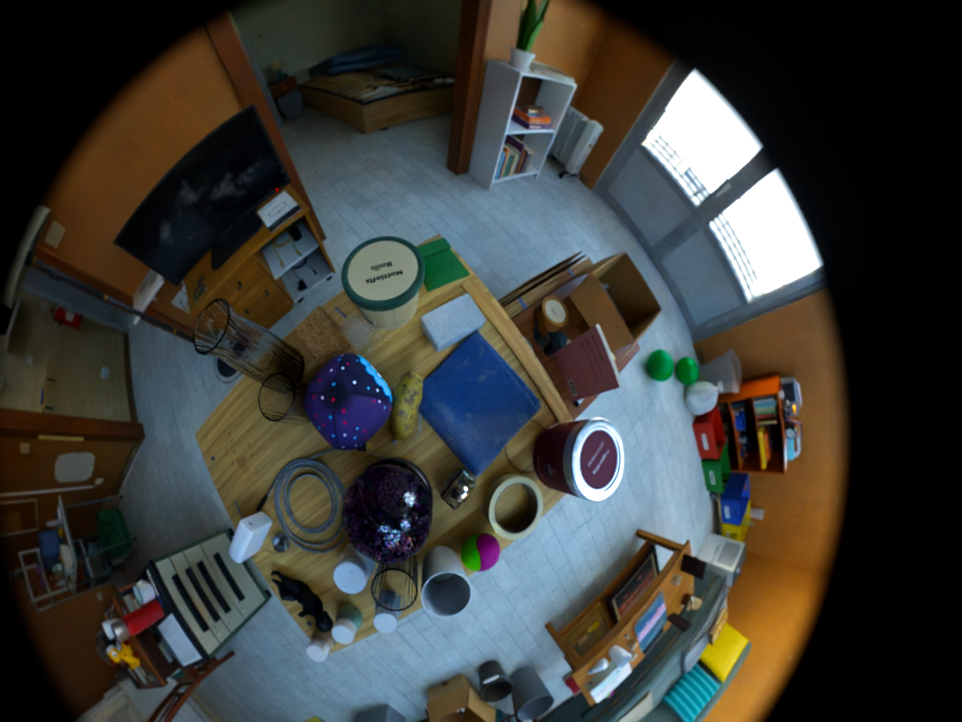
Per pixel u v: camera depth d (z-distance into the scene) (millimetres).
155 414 1176
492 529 399
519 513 399
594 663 694
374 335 411
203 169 328
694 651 611
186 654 508
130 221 241
